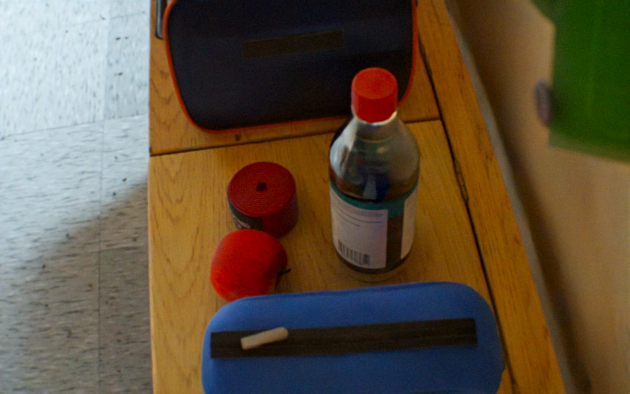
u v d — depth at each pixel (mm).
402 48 834
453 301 575
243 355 561
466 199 846
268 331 563
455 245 818
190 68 822
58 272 1401
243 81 844
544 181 864
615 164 658
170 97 951
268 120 903
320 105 890
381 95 609
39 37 1747
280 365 560
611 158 305
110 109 1609
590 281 756
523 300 779
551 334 904
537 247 922
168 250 833
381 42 821
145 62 1677
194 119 892
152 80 969
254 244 752
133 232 1440
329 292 595
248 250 746
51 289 1382
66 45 1725
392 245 742
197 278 812
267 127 916
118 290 1375
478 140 891
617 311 692
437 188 858
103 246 1426
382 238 727
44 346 1320
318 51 820
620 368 696
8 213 1479
